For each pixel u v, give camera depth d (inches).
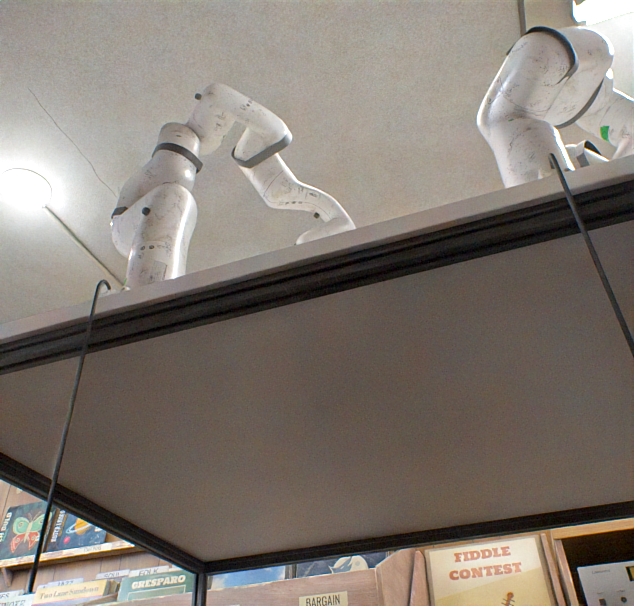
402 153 94.16
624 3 82.27
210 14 76.15
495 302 34.79
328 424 45.91
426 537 66.09
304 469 52.33
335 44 79.85
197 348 37.34
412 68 82.95
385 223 30.84
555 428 47.85
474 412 45.25
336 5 75.84
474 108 88.28
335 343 37.46
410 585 85.74
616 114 44.02
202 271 33.32
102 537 113.87
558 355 39.47
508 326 36.71
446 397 43.30
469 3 76.25
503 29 79.07
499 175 98.33
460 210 29.68
